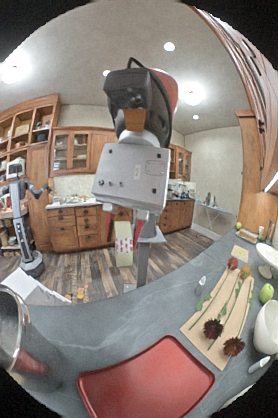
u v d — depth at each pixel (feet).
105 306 0.945
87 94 4.640
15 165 2.585
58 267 4.862
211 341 0.468
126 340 0.629
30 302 1.149
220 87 2.486
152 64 2.624
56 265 4.953
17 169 2.731
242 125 2.207
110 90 0.204
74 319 0.710
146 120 0.393
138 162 0.439
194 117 6.653
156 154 0.432
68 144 5.362
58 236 5.579
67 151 5.461
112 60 2.336
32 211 4.933
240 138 4.938
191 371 0.277
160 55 1.979
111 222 0.485
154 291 1.182
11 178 3.464
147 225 2.888
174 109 0.477
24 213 4.322
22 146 3.504
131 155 0.447
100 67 2.659
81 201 6.051
